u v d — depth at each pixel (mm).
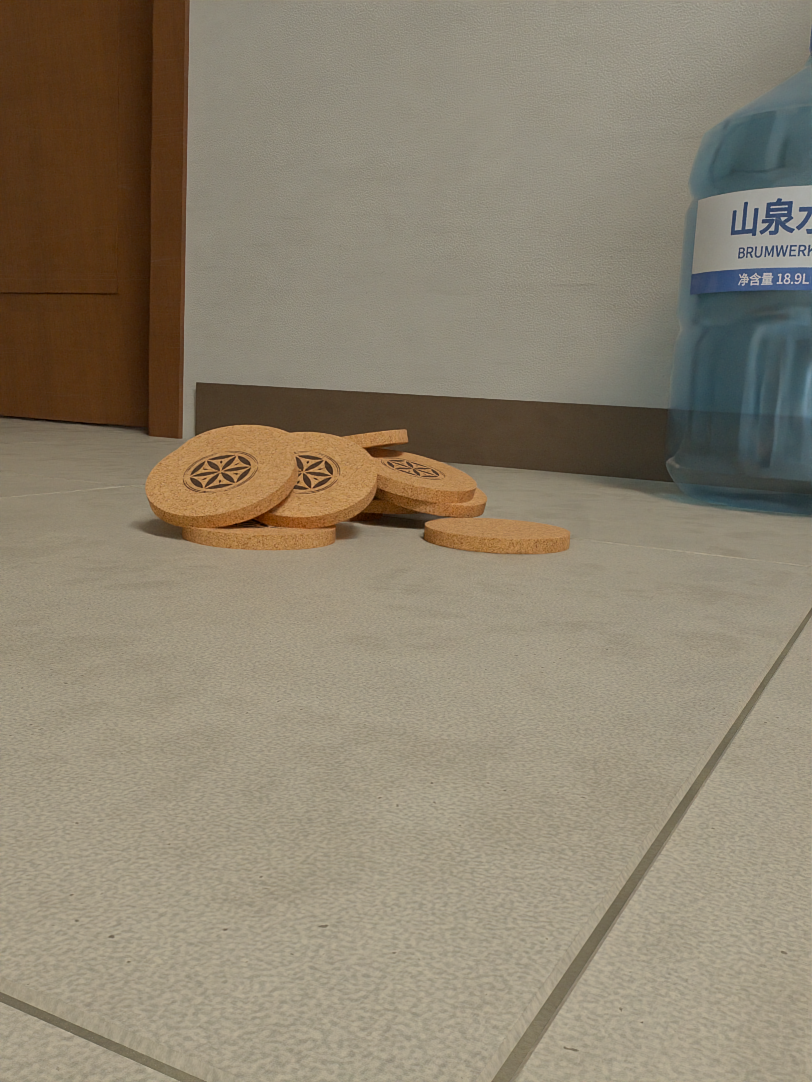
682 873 233
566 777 287
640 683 383
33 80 1844
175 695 342
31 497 827
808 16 1164
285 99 1486
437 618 473
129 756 286
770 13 1182
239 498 652
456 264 1394
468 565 617
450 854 236
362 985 183
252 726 315
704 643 451
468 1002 180
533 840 246
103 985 179
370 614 474
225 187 1551
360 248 1458
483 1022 174
